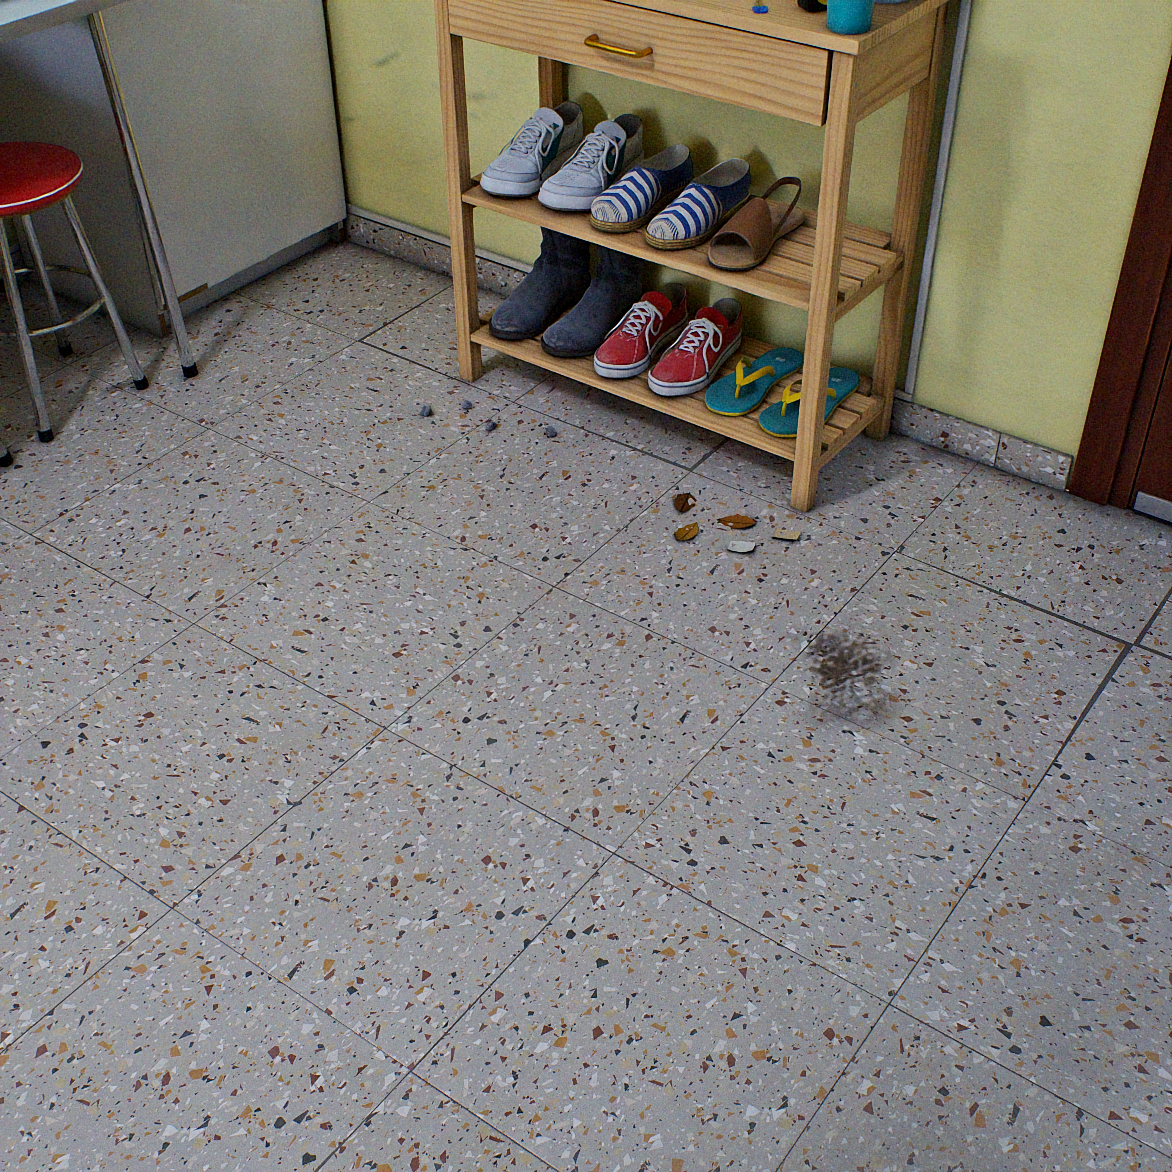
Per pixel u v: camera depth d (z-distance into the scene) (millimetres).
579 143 2733
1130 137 2217
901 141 2441
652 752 2103
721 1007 1772
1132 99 2187
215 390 2872
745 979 1803
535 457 2685
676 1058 1718
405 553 2466
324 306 3131
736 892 1907
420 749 2111
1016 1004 1772
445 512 2555
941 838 1975
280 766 2087
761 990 1790
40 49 2777
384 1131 1649
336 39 3081
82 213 2973
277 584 2404
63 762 2096
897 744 2112
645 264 2899
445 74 2521
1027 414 2564
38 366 2947
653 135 2730
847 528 2512
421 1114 1665
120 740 2129
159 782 2065
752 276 2393
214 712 2173
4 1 2380
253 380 2900
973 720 2149
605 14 2260
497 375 2908
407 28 2951
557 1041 1737
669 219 2453
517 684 2215
